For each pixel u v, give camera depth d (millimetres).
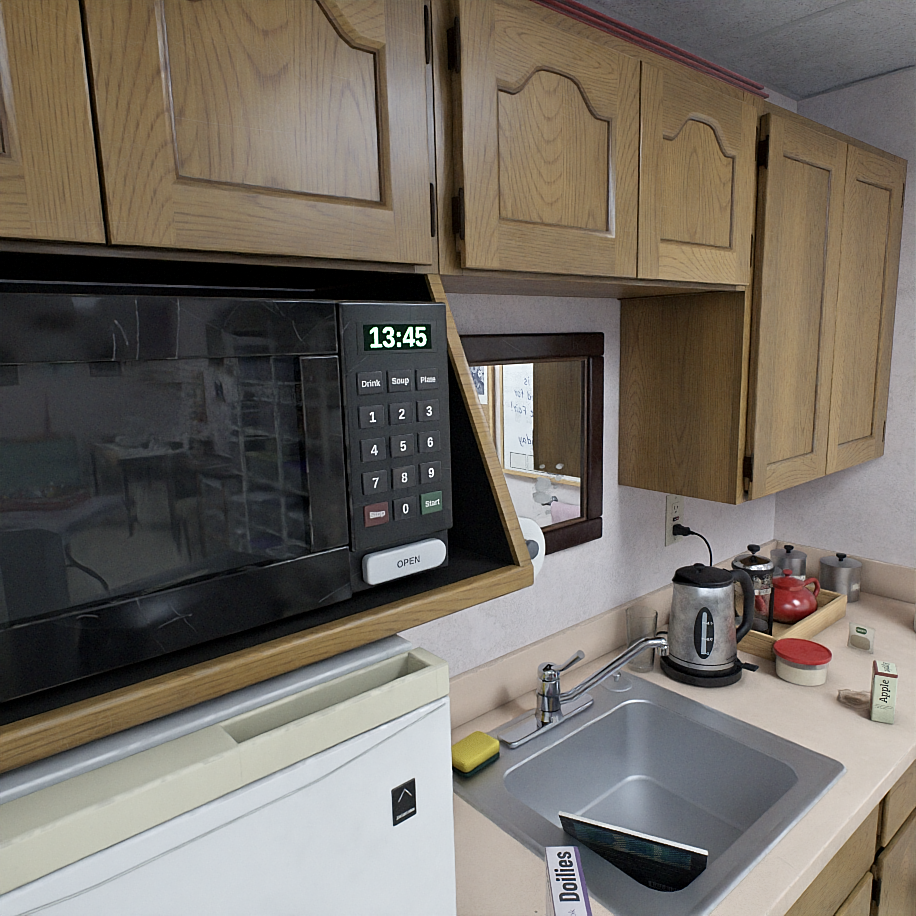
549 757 1275
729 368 1376
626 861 1075
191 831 490
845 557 1935
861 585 1994
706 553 1939
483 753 1212
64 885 438
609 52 969
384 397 649
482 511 813
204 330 533
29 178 547
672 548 1820
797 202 1397
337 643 623
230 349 548
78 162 568
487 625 1400
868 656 1598
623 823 1305
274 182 686
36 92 544
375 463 651
